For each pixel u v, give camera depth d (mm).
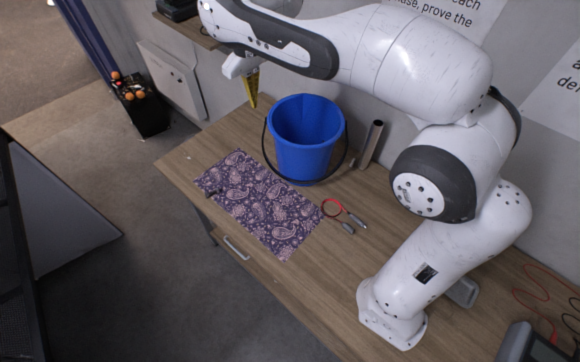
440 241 446
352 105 1134
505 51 689
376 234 1027
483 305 897
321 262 964
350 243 1005
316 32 351
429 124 377
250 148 1245
